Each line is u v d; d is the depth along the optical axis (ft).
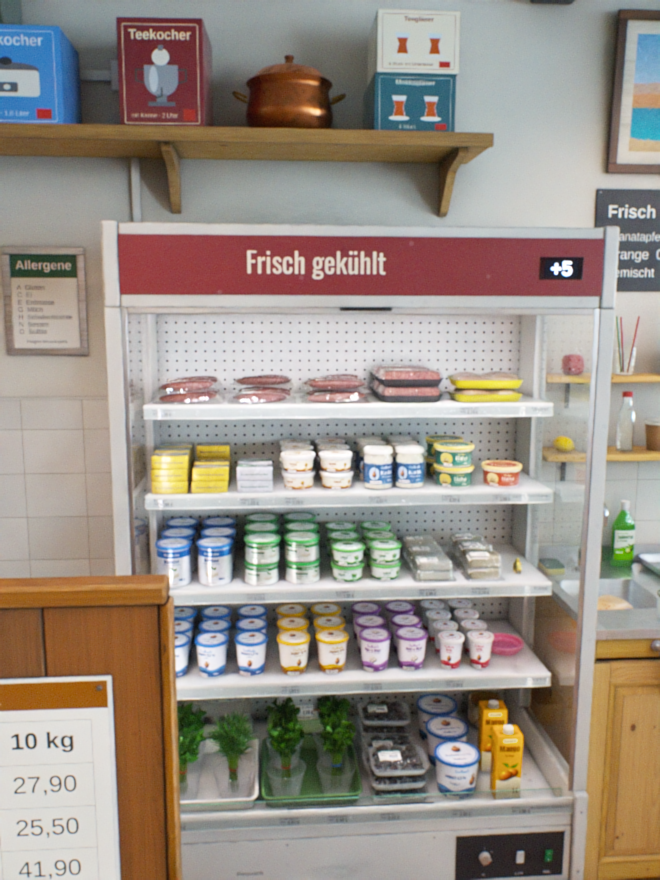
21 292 8.424
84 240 8.404
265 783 7.625
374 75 7.500
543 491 7.570
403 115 7.574
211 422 8.397
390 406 7.417
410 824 7.057
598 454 6.666
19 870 2.754
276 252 6.181
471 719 8.826
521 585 7.602
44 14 8.020
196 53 7.326
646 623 7.560
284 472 7.523
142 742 2.729
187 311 6.228
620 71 8.439
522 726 8.562
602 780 7.691
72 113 7.677
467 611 8.405
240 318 8.246
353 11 8.250
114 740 2.719
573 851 7.193
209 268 6.160
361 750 8.363
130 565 6.502
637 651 7.574
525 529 8.395
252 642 7.524
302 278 6.229
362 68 8.348
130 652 2.673
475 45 8.402
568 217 8.774
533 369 8.093
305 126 7.576
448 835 7.098
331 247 6.209
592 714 7.568
